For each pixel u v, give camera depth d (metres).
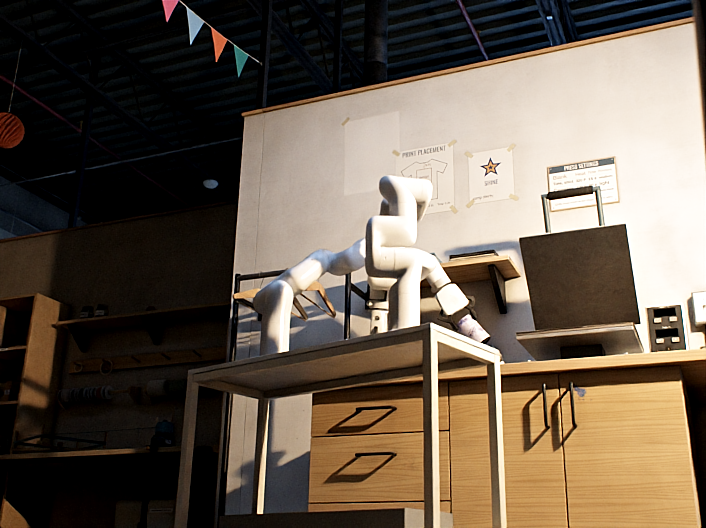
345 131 4.127
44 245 5.977
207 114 7.425
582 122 3.653
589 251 3.040
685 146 3.440
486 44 6.385
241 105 7.298
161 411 5.132
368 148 4.042
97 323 5.381
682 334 2.741
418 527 2.222
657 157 3.471
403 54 6.590
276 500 3.630
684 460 2.441
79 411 5.375
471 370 2.746
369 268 2.534
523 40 6.393
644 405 2.533
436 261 3.298
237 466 3.756
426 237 3.764
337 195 4.023
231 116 7.498
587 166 3.570
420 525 2.230
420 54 6.549
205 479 4.861
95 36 6.315
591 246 3.032
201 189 8.949
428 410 2.155
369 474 2.797
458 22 6.143
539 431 2.628
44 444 4.704
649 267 3.336
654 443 2.488
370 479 2.790
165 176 8.608
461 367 2.523
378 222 2.579
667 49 3.610
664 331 2.764
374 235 2.559
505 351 3.452
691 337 3.189
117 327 5.461
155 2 6.039
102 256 5.730
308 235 4.012
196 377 2.762
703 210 3.327
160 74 6.910
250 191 4.234
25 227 8.609
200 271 5.365
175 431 5.047
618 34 3.711
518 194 3.659
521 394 2.688
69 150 8.160
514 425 2.664
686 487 2.416
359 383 2.752
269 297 2.836
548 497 2.554
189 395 2.756
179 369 5.182
